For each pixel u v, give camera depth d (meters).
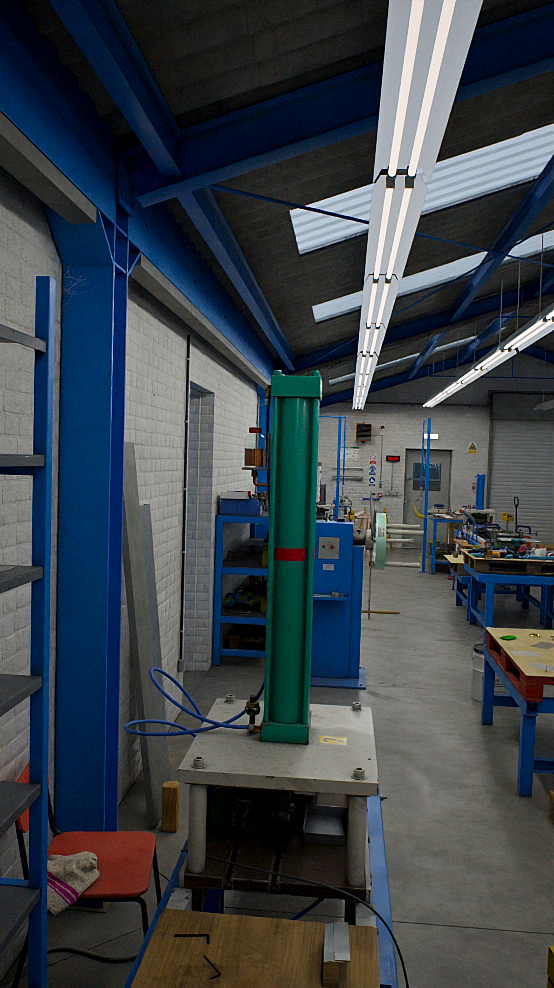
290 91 2.853
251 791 1.944
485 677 5.335
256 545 8.287
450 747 4.908
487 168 4.810
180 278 4.036
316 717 2.132
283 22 2.445
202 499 6.429
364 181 4.128
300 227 4.909
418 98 2.244
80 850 2.621
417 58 2.019
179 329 4.980
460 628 8.482
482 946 2.872
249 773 1.738
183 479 5.263
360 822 1.722
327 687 6.136
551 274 8.249
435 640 7.873
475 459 15.876
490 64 2.826
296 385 1.885
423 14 1.816
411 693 6.040
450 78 2.078
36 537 1.508
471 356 15.410
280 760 1.819
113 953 2.770
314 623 6.323
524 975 2.711
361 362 8.358
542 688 4.110
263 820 1.944
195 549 6.426
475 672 5.918
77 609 2.989
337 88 2.885
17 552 2.635
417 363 13.693
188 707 5.545
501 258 6.235
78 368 2.943
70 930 2.896
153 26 2.286
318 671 6.339
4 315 2.472
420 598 10.289
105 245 2.836
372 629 8.306
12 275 2.516
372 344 6.842
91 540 2.970
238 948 1.525
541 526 15.751
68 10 1.832
